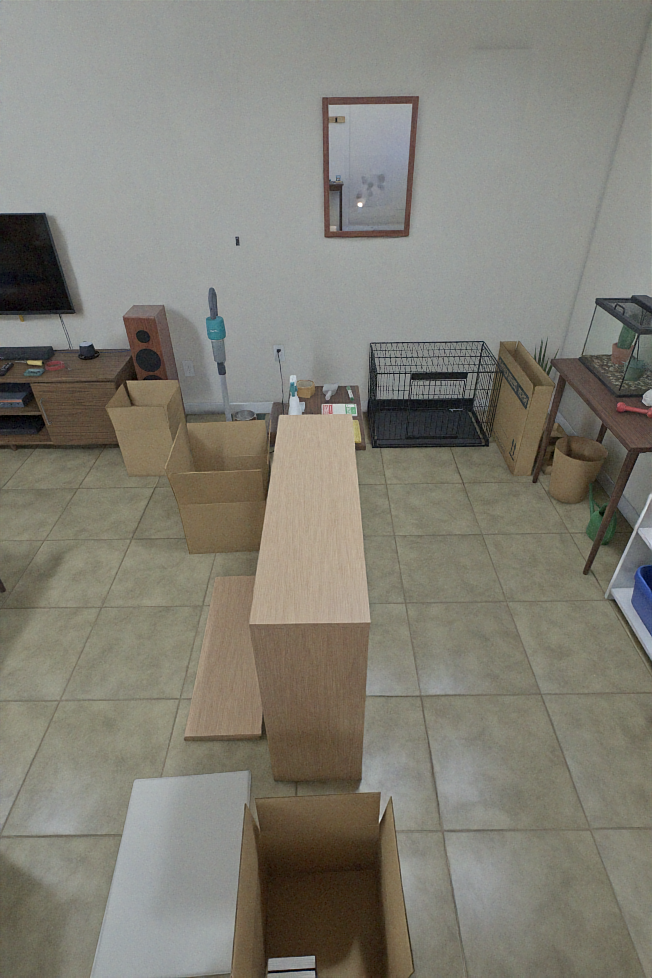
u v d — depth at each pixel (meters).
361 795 1.239
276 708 1.449
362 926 1.396
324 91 2.672
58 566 2.523
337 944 1.367
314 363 3.552
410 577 2.438
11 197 2.946
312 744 1.568
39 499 2.960
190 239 3.083
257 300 3.298
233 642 2.110
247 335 3.432
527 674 2.017
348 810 1.272
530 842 1.558
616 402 2.251
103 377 3.050
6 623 2.246
